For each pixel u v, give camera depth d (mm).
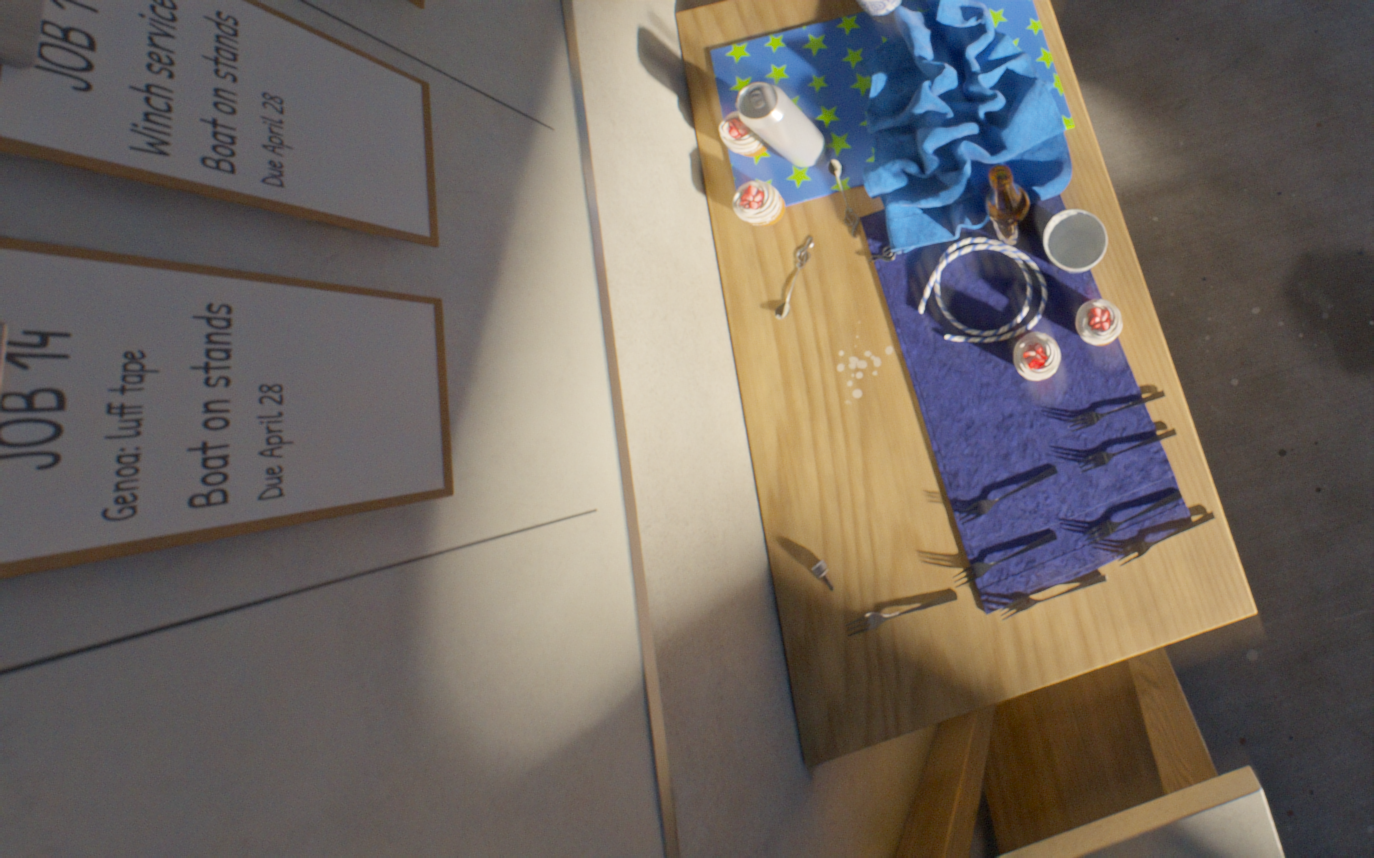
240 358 292
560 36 630
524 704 396
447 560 375
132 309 261
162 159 285
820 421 800
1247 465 1606
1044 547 761
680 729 543
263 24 343
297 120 346
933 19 933
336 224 352
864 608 748
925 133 824
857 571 758
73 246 262
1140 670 1087
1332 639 1509
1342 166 1809
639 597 514
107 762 233
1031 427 796
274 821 272
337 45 381
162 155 285
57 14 265
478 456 414
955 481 779
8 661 219
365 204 370
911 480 783
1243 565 1548
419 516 367
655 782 479
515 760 381
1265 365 1669
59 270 245
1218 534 770
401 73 419
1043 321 829
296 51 356
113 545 238
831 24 936
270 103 335
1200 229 1760
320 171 350
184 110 298
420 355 376
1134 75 1877
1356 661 1498
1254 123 1841
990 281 842
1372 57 1897
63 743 225
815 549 763
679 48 933
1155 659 1110
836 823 746
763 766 641
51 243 256
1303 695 1480
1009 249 842
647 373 638
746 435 800
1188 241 1751
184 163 292
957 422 797
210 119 307
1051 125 881
